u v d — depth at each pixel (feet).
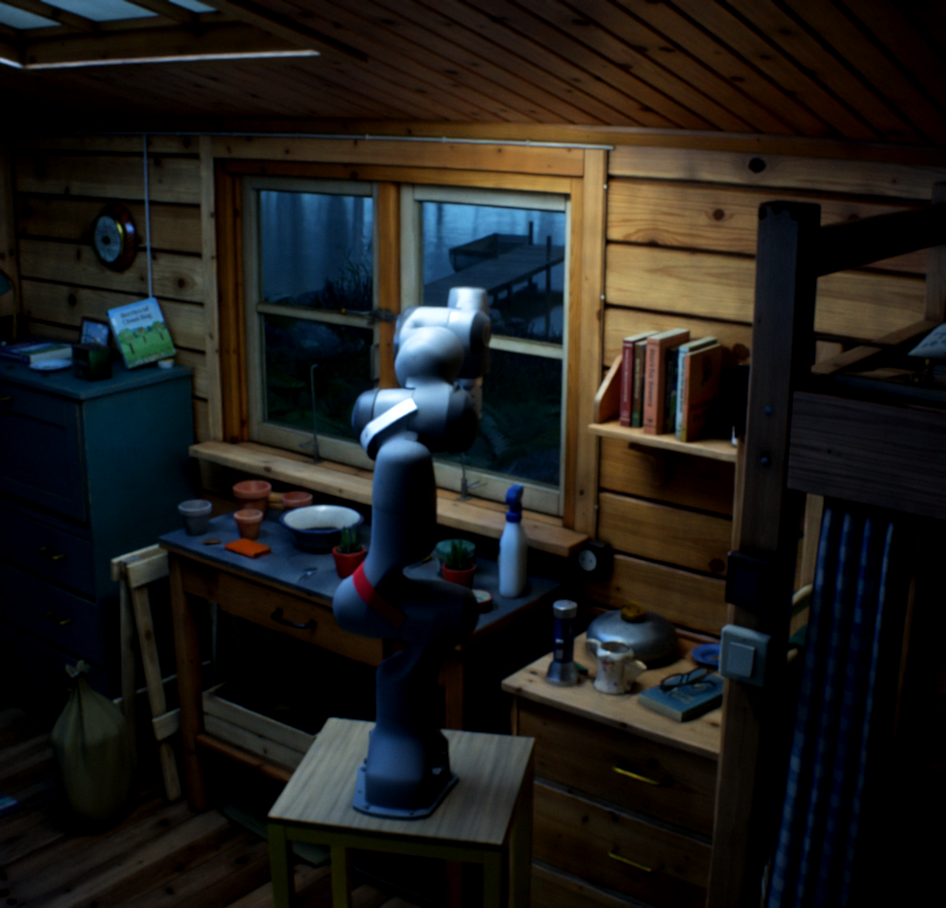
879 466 5.685
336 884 8.645
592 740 8.494
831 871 6.304
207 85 9.918
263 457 11.695
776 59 6.499
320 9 7.155
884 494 5.697
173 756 11.483
